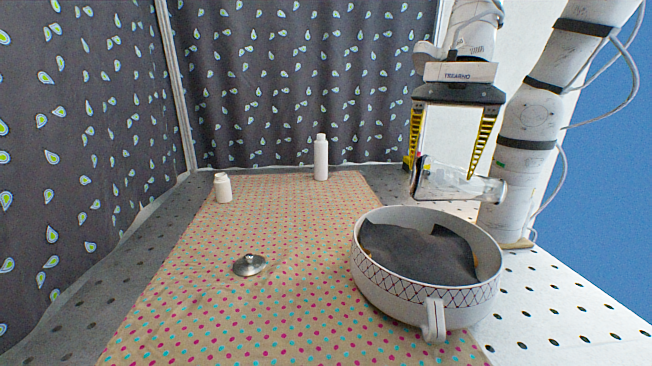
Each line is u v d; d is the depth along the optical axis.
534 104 0.497
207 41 0.936
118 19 0.683
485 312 0.389
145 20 0.819
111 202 0.628
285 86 1.014
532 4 1.335
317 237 0.647
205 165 1.121
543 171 1.717
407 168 1.047
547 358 0.375
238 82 0.984
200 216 0.744
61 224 0.493
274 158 1.133
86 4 0.590
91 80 0.591
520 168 0.543
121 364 0.370
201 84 0.980
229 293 0.480
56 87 0.489
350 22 0.963
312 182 0.966
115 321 0.434
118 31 0.683
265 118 1.061
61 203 0.494
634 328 0.418
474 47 0.383
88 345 0.396
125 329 0.419
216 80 0.988
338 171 1.071
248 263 0.545
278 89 1.018
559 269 0.541
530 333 0.410
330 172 1.061
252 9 0.917
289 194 0.873
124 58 0.705
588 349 0.387
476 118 1.534
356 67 1.020
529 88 0.551
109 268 0.551
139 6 0.776
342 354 0.380
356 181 0.973
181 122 1.097
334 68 0.999
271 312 0.447
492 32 0.388
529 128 0.513
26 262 0.427
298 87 1.018
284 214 0.752
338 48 0.979
